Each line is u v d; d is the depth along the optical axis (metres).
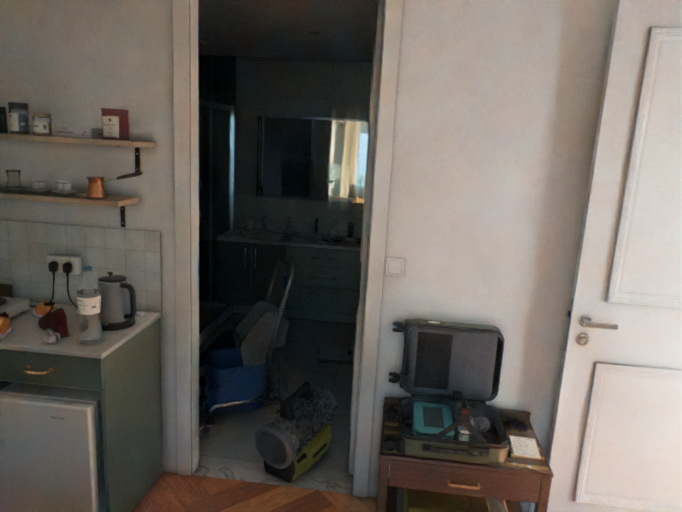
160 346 2.650
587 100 2.215
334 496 2.683
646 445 2.350
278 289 4.743
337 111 4.835
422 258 2.424
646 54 2.036
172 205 2.505
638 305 2.235
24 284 2.660
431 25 2.223
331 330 5.008
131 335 2.327
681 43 2.017
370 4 2.725
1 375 2.174
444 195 2.357
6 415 2.204
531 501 2.132
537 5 2.164
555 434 2.390
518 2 2.169
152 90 2.406
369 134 2.590
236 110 4.934
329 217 5.040
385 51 2.250
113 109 2.274
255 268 4.728
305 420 2.795
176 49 2.344
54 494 2.258
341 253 4.614
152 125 2.438
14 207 2.595
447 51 2.236
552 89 2.221
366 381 2.560
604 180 2.150
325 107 4.840
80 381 2.139
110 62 2.401
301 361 4.277
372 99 2.442
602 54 2.174
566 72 2.202
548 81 2.216
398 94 2.292
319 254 4.637
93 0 2.354
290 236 4.876
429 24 2.223
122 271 2.587
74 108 2.462
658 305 2.210
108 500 2.262
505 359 2.477
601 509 2.438
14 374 2.166
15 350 2.146
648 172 2.122
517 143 2.279
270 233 5.016
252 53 4.592
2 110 2.369
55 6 2.378
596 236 2.198
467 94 2.262
